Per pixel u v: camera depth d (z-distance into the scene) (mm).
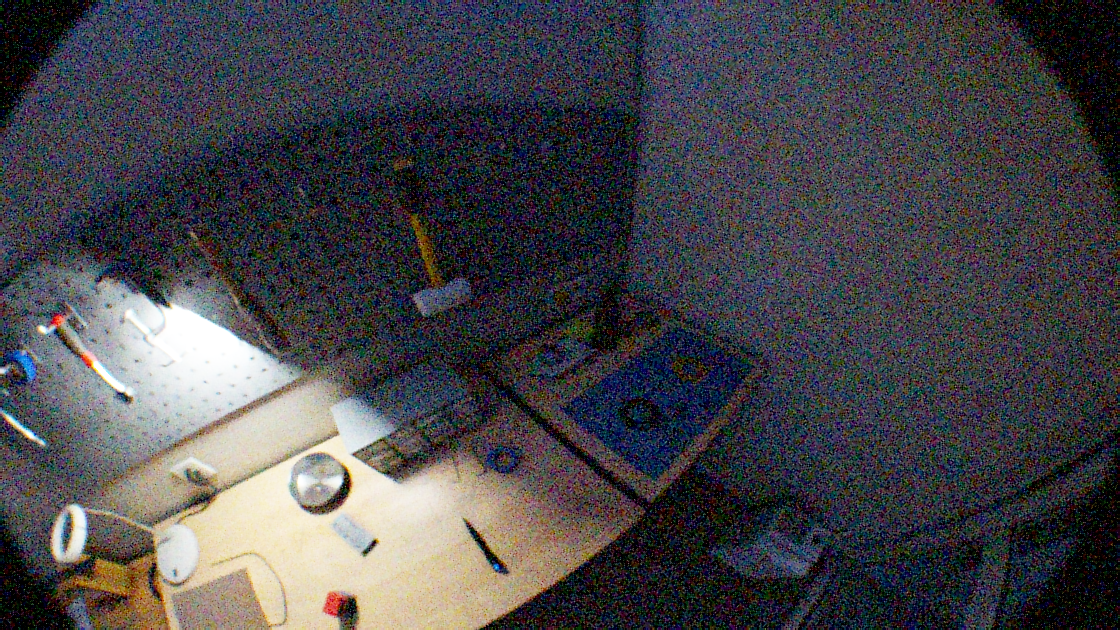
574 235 760
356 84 285
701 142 588
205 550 285
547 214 684
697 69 460
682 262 845
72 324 126
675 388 717
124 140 107
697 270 819
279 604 248
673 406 673
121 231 159
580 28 398
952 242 263
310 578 318
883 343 468
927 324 363
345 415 519
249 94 199
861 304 487
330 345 497
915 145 237
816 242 516
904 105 206
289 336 431
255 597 241
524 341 912
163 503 305
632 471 547
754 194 572
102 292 161
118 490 205
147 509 266
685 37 413
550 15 348
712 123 535
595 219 775
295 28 168
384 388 581
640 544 1010
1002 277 187
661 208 794
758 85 397
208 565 257
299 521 418
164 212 199
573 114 530
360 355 572
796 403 738
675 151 654
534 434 634
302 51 201
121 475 217
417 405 546
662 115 609
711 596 747
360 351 567
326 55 226
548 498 508
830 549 737
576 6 351
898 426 471
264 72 191
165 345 249
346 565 359
